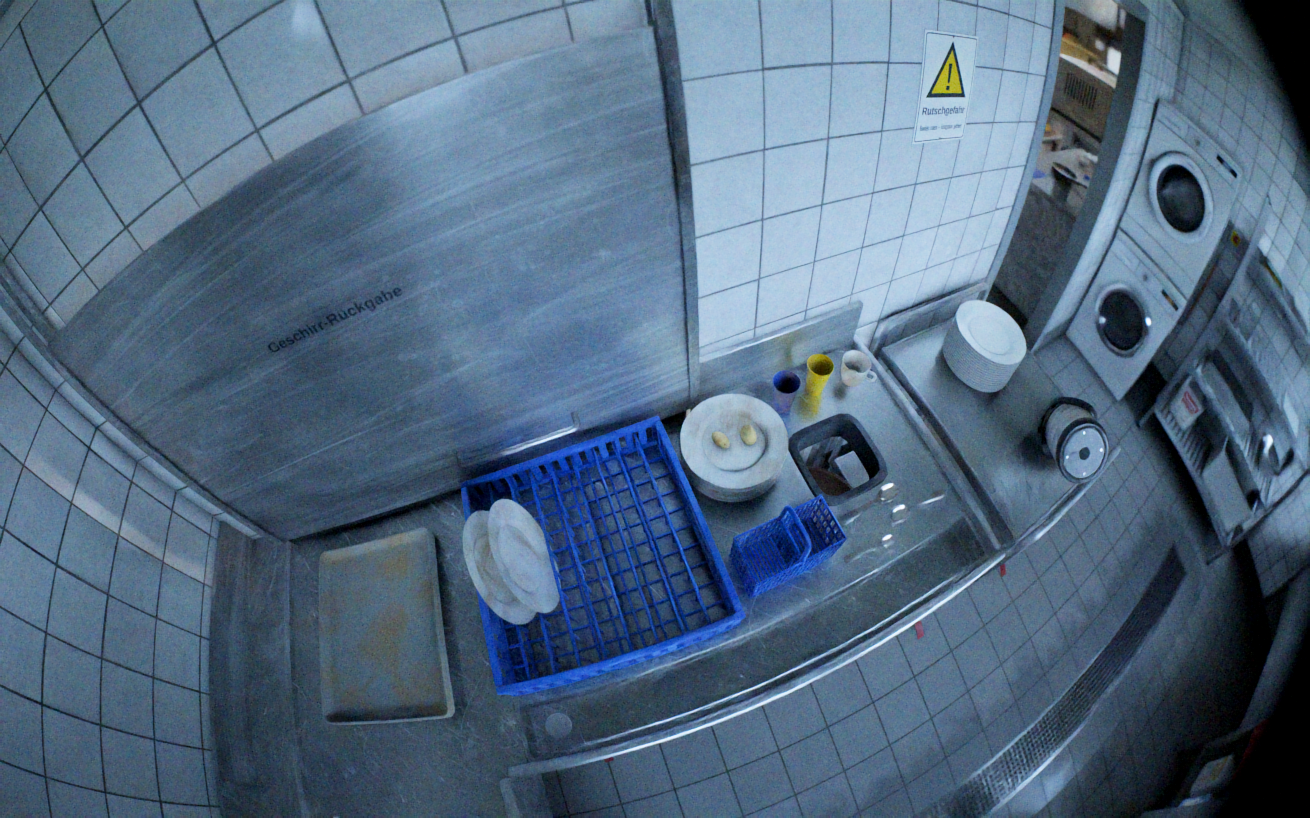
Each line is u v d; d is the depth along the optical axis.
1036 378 1.000
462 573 1.051
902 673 1.293
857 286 1.067
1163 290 1.020
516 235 0.701
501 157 0.601
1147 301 1.162
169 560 0.836
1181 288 0.877
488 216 0.664
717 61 0.594
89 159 0.377
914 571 0.866
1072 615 1.098
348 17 0.425
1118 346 1.448
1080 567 1.198
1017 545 0.761
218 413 0.768
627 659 0.779
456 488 1.164
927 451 0.970
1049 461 0.848
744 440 1.012
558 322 0.855
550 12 0.497
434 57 0.505
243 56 0.404
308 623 1.020
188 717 0.653
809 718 1.306
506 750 0.778
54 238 0.416
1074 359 1.803
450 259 0.700
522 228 0.695
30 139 0.282
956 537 0.876
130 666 0.568
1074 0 1.470
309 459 0.940
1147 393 1.457
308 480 0.991
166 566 0.818
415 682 0.869
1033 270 1.755
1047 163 1.631
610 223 0.728
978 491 0.900
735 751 1.301
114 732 0.426
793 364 1.203
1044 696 0.961
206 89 0.412
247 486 0.947
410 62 0.500
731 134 0.697
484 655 0.919
